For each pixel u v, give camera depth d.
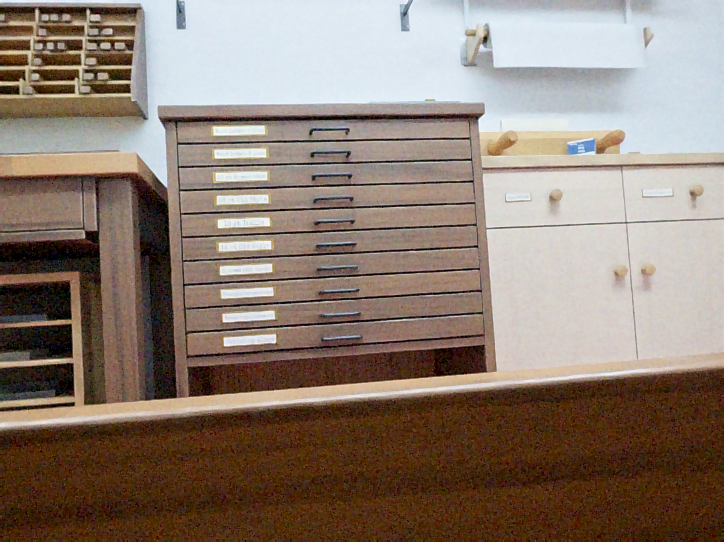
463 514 0.139
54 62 1.709
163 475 0.129
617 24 1.900
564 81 1.981
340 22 1.873
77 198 1.148
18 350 1.297
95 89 1.665
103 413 0.131
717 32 2.084
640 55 1.885
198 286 1.244
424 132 1.340
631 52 1.881
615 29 1.883
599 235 1.600
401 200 1.323
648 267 1.583
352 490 0.135
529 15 1.975
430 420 0.139
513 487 0.141
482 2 1.952
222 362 1.248
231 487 0.131
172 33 1.791
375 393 0.138
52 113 1.687
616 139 1.593
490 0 1.957
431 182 1.343
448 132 1.349
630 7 2.011
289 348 1.266
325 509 0.134
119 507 0.127
